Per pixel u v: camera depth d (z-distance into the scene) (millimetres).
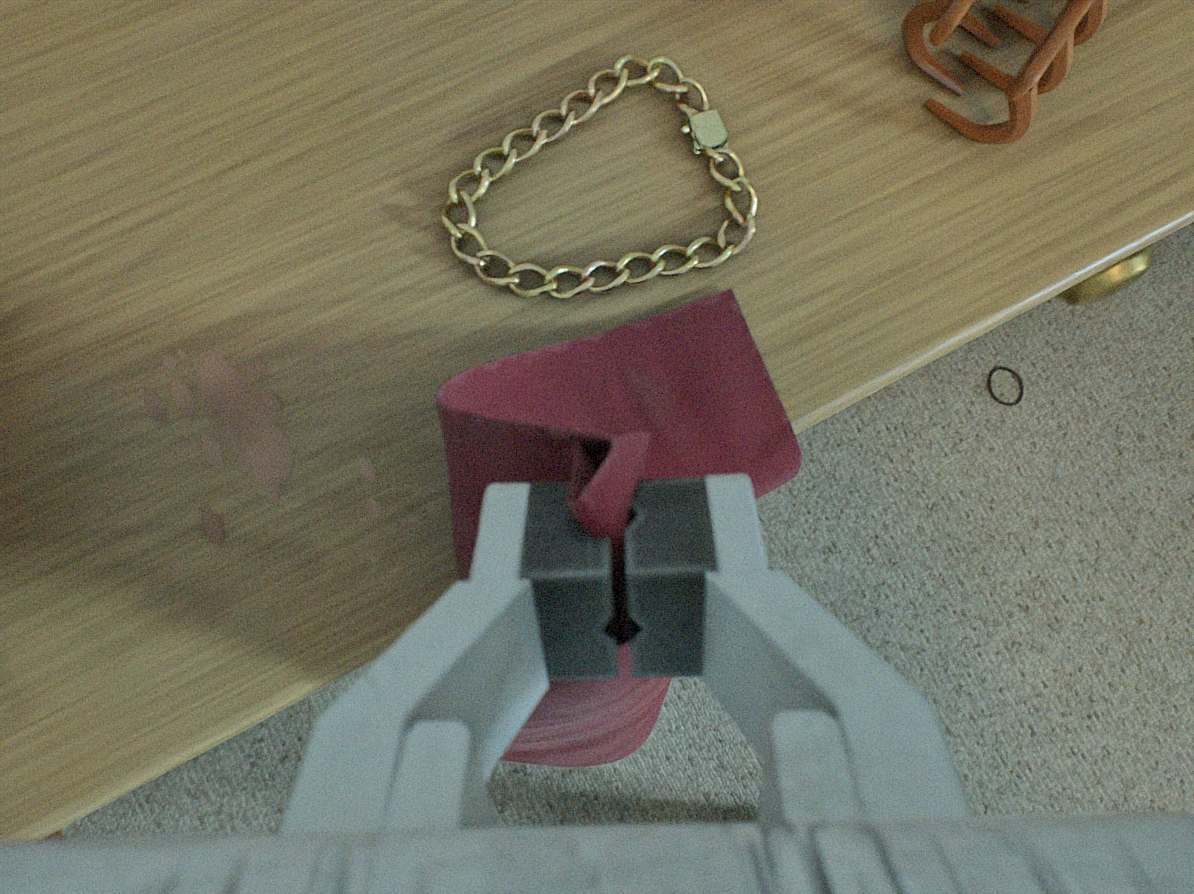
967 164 202
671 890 51
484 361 183
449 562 176
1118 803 967
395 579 174
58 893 53
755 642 78
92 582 169
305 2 193
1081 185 204
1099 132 207
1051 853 52
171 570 171
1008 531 1007
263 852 55
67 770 163
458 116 192
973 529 1003
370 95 191
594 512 87
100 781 163
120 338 177
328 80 190
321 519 175
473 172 188
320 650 171
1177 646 1004
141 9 189
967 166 202
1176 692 995
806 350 191
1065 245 201
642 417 182
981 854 52
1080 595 1002
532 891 51
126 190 182
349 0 194
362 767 67
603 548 87
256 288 181
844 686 70
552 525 90
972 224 200
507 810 904
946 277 197
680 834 55
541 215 190
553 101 195
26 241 178
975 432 1023
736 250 191
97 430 174
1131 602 1007
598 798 915
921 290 196
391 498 177
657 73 194
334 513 175
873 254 196
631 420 181
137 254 180
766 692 80
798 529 983
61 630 167
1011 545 1004
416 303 184
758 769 935
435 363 182
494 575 84
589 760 283
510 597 82
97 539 170
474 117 192
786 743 66
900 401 1020
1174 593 1014
